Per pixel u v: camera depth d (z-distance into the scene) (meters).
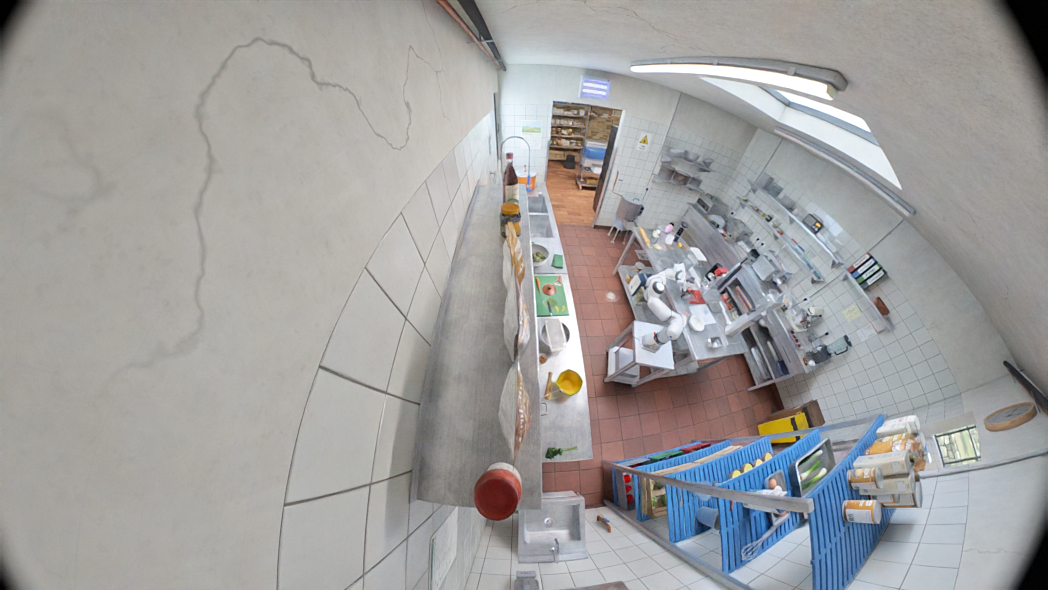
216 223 0.067
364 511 0.183
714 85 0.741
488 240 0.781
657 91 1.625
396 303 0.347
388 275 0.320
